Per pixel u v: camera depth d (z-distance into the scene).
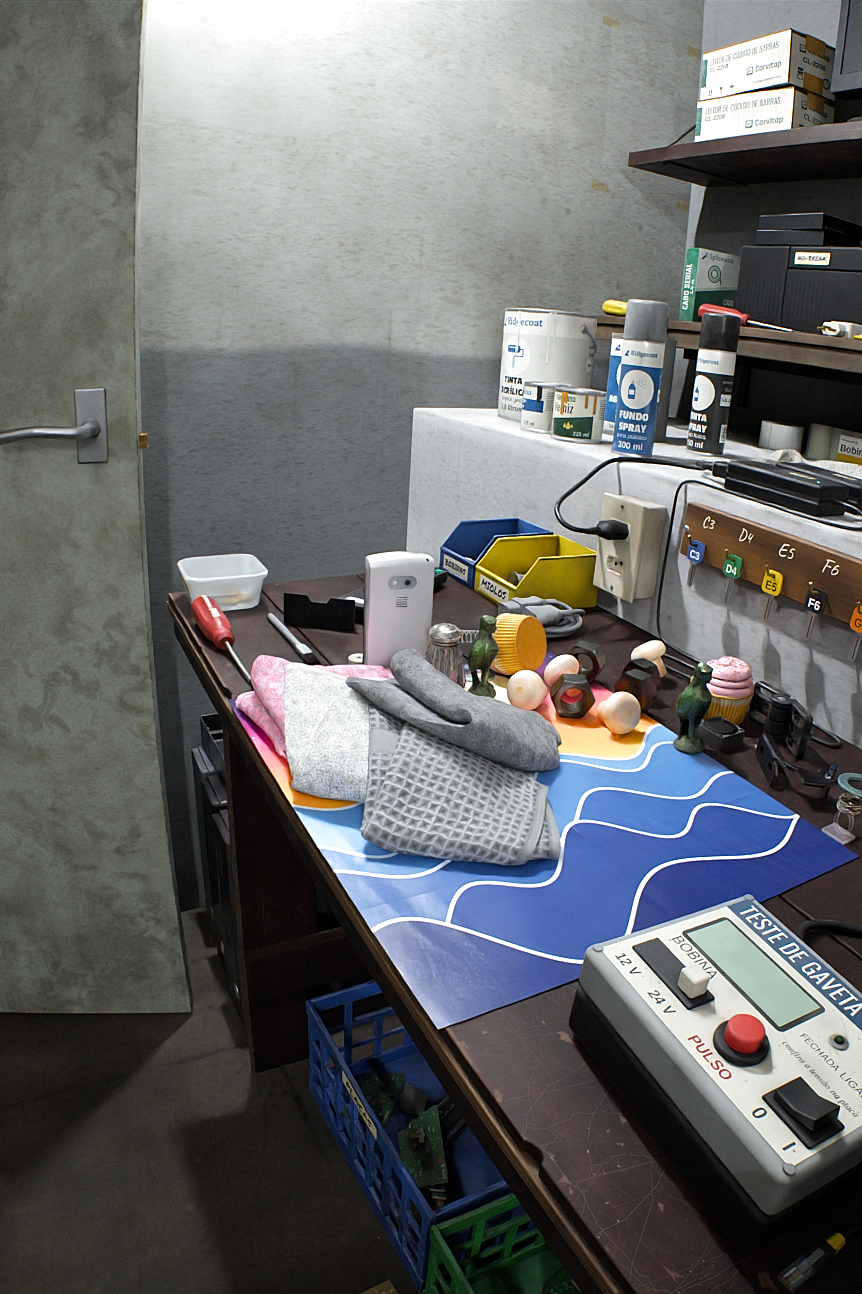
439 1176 1.064
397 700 0.604
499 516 1.252
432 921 0.480
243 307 1.255
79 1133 1.123
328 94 1.168
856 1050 0.312
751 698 0.743
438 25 1.189
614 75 1.359
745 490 0.844
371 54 1.167
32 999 1.317
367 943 0.483
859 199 1.196
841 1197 0.295
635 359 0.999
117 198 0.868
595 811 0.601
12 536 1.008
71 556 1.034
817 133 1.026
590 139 1.394
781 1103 0.285
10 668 1.079
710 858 0.549
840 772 0.670
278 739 0.654
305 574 1.490
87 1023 1.336
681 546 0.892
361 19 1.135
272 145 1.167
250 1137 1.158
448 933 0.470
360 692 0.623
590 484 1.043
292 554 1.464
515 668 0.799
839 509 0.785
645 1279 0.275
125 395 0.966
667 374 1.187
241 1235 0.999
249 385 1.311
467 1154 1.147
